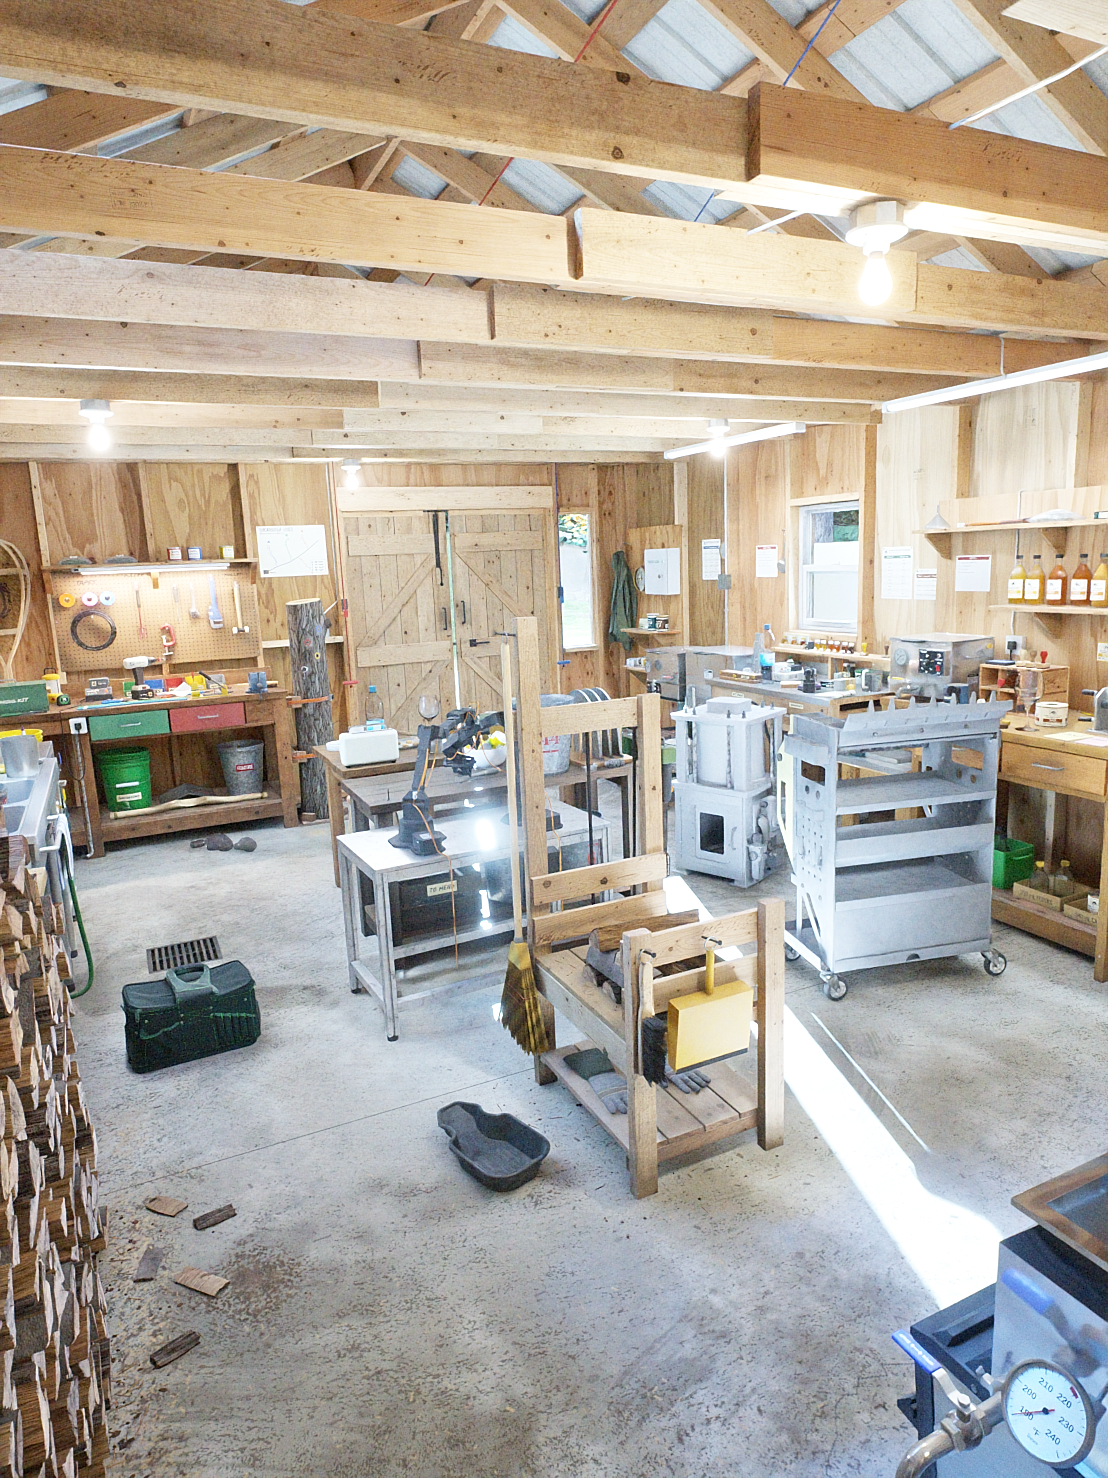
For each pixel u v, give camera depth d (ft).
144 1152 8.904
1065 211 6.415
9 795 11.731
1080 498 13.076
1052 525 12.834
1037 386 13.822
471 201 16.067
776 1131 8.550
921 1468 3.531
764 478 19.675
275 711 19.340
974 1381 4.012
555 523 23.653
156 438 15.264
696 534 22.153
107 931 14.485
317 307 8.365
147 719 18.237
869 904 11.139
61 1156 5.837
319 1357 6.511
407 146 14.455
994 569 14.473
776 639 19.938
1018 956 12.299
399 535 22.227
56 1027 6.422
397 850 11.035
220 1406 6.161
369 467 21.706
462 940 12.666
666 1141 8.165
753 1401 6.036
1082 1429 3.327
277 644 21.127
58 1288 4.437
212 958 13.316
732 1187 8.071
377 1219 7.859
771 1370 6.258
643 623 23.304
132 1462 5.797
